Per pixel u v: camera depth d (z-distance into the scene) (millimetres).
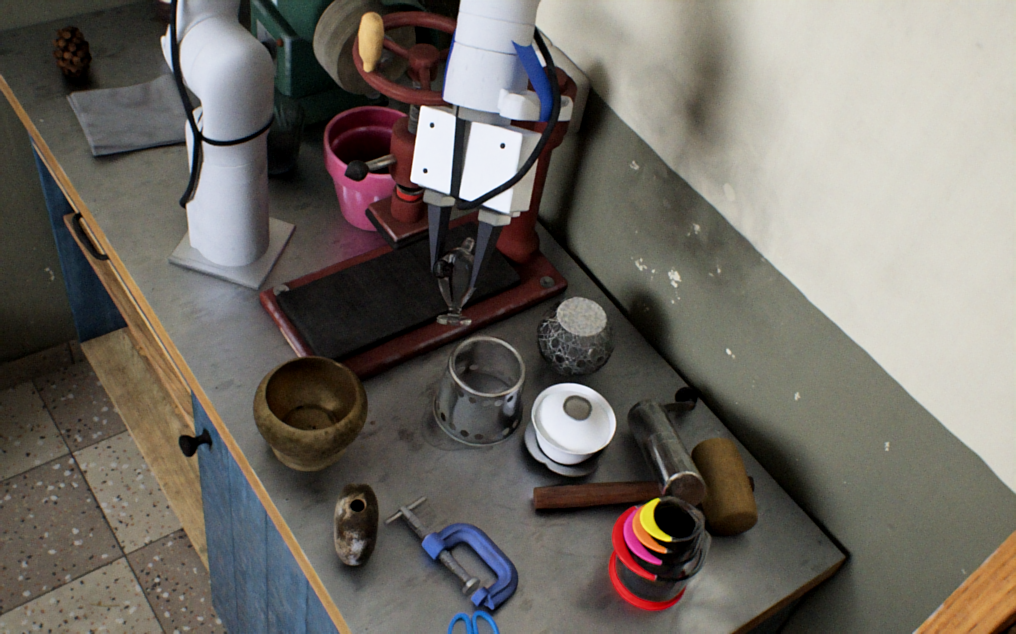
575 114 1412
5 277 2025
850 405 1218
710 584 1248
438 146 1039
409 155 1217
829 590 1368
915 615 1260
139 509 2089
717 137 1235
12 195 1908
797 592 1271
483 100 985
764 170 1194
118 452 2160
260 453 1272
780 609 1350
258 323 1393
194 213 1399
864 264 1127
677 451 1235
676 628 1207
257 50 1217
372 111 1503
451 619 1175
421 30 1540
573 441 1270
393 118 1509
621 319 1488
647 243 1414
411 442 1311
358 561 1164
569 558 1242
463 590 1183
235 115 1250
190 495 2012
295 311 1369
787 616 1419
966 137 980
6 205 1916
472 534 1227
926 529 1195
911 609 1261
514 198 1004
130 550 2035
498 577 1204
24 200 1929
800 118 1126
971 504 1131
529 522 1264
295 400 1292
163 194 1512
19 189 1908
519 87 995
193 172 1314
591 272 1547
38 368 2223
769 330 1282
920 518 1196
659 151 1327
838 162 1106
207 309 1396
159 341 1586
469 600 1192
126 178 1521
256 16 1623
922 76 994
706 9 1180
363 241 1511
